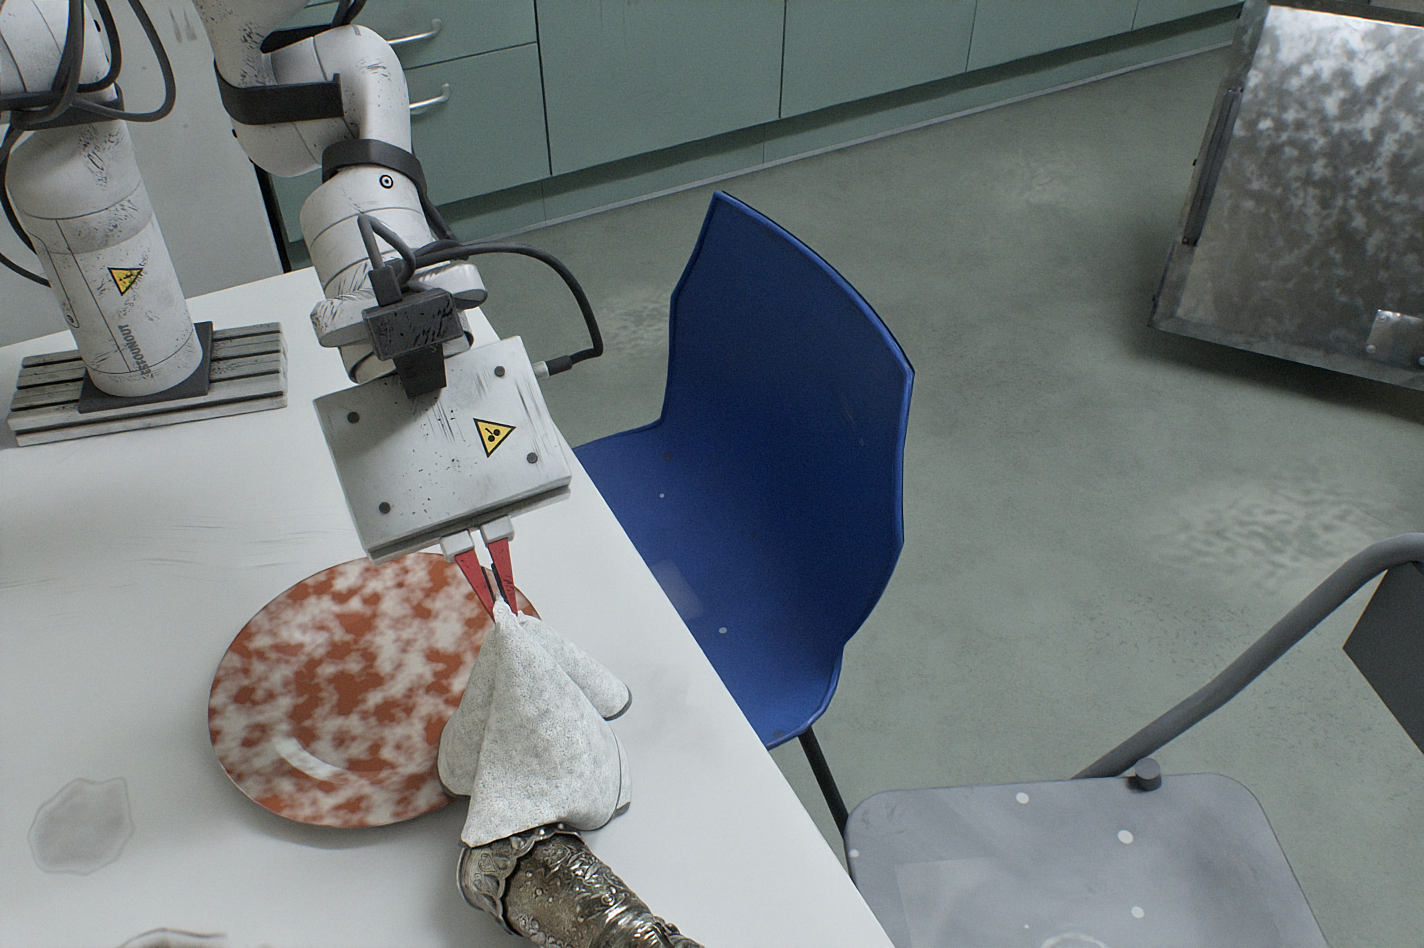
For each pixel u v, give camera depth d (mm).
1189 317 2156
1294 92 2052
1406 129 2004
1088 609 1844
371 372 674
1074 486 2039
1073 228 2622
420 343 575
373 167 689
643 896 732
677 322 1323
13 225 937
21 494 986
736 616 1248
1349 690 1733
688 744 811
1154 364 2278
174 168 2075
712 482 1340
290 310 1170
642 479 1381
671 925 633
